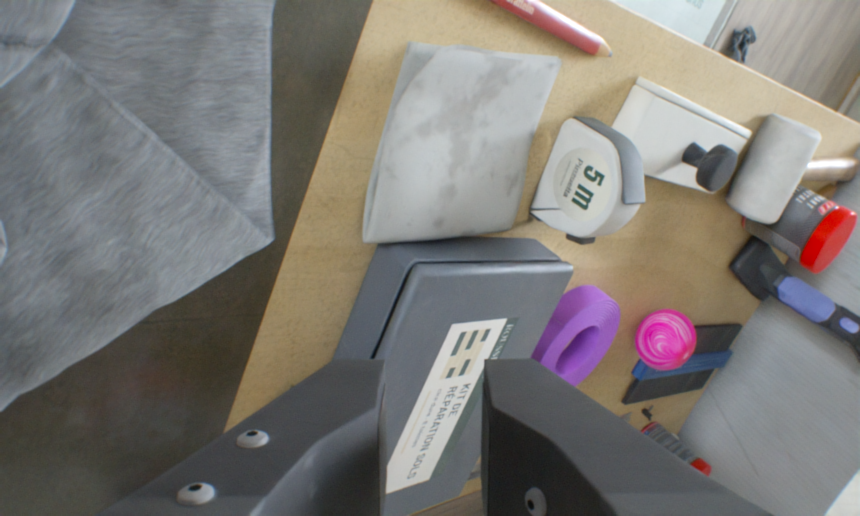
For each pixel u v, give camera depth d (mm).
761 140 718
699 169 590
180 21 296
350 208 420
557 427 102
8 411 342
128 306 340
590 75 503
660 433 1011
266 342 434
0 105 267
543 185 527
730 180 759
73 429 373
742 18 2084
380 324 448
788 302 880
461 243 487
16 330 316
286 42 335
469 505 753
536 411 107
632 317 783
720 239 830
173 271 347
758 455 1049
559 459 96
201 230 350
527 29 437
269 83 339
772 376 1044
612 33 494
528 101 467
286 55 339
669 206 697
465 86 422
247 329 417
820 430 985
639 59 532
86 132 293
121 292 336
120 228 325
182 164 329
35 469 371
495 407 108
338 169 398
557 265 529
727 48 2110
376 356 451
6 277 303
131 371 378
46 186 294
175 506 81
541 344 636
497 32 422
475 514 776
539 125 496
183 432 427
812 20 2386
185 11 295
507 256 502
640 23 509
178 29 297
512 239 538
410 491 558
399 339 442
